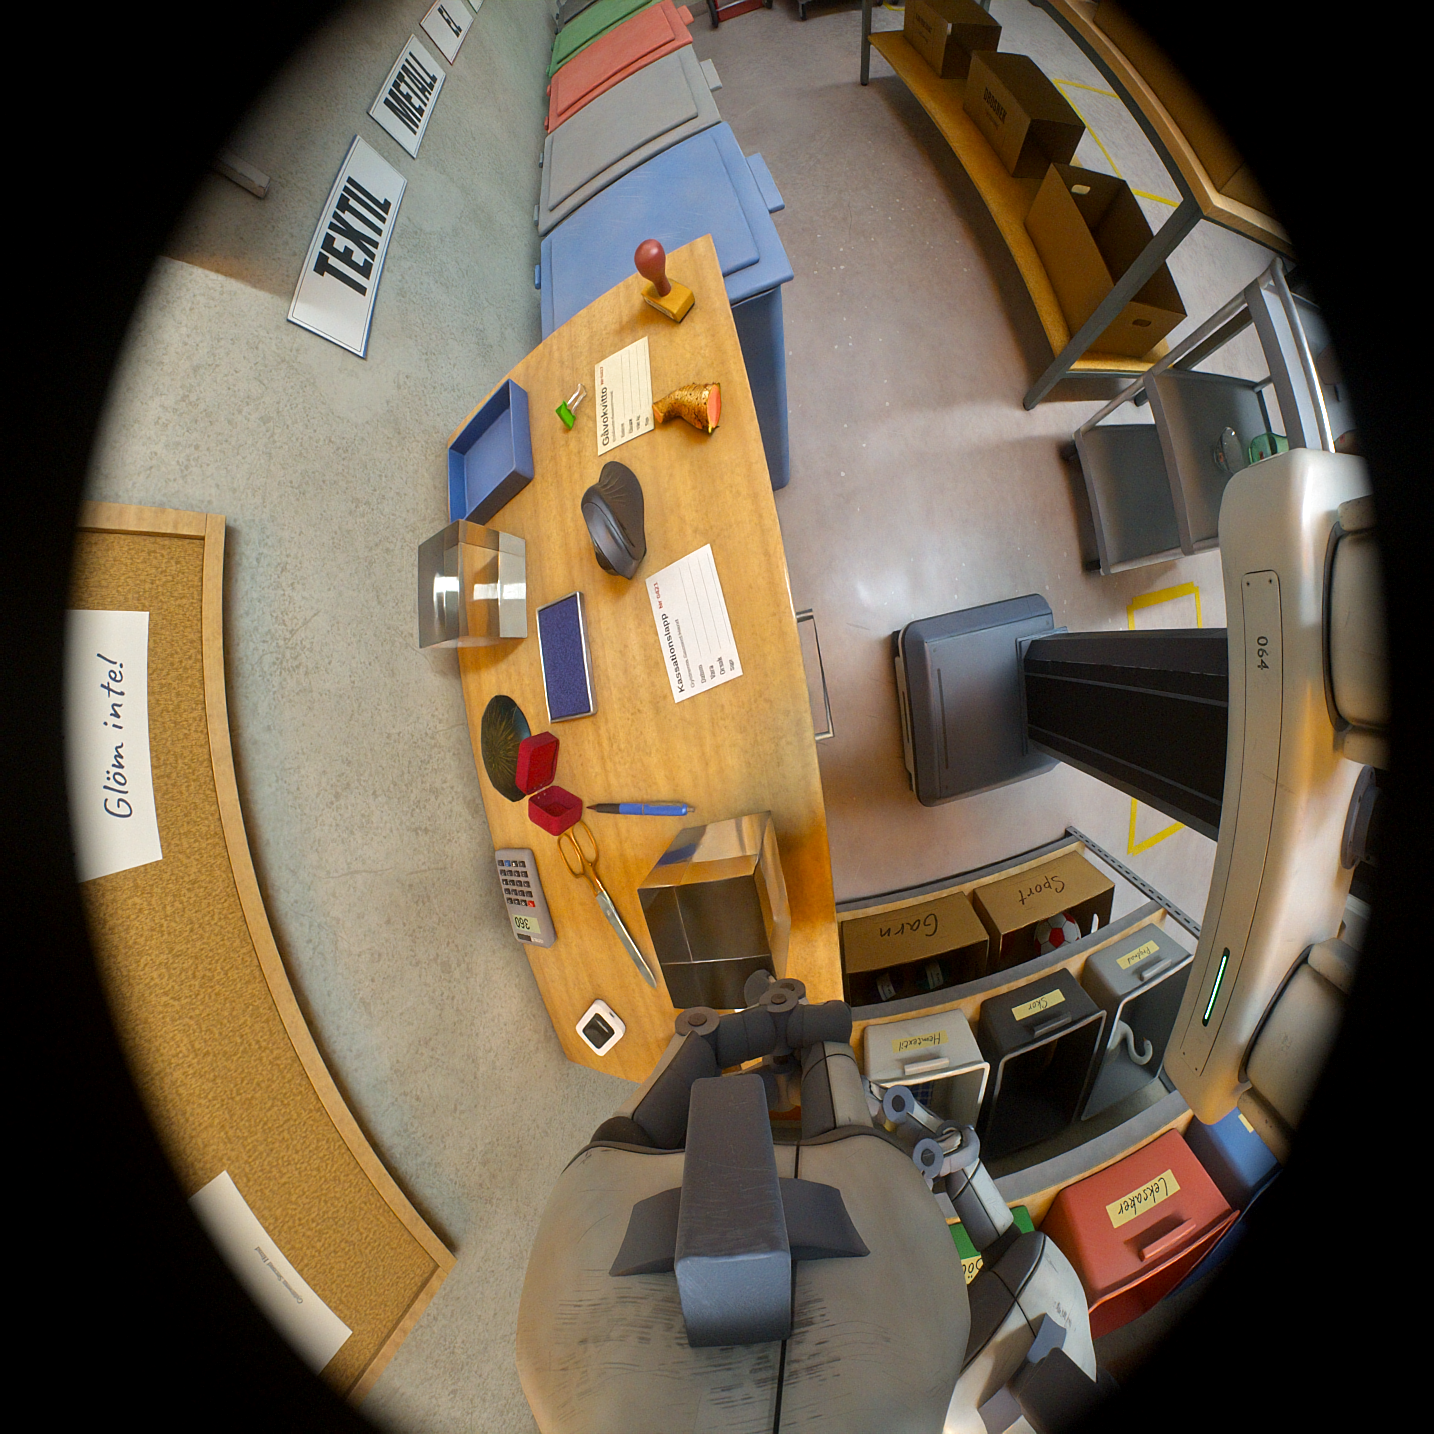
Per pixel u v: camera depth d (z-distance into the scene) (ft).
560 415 1.020
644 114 1.218
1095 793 3.043
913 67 1.728
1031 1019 1.683
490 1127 0.931
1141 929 1.580
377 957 0.759
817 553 3.829
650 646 1.087
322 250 0.454
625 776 1.157
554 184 1.445
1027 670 2.485
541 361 1.117
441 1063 0.854
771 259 1.232
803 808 1.006
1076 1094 1.407
